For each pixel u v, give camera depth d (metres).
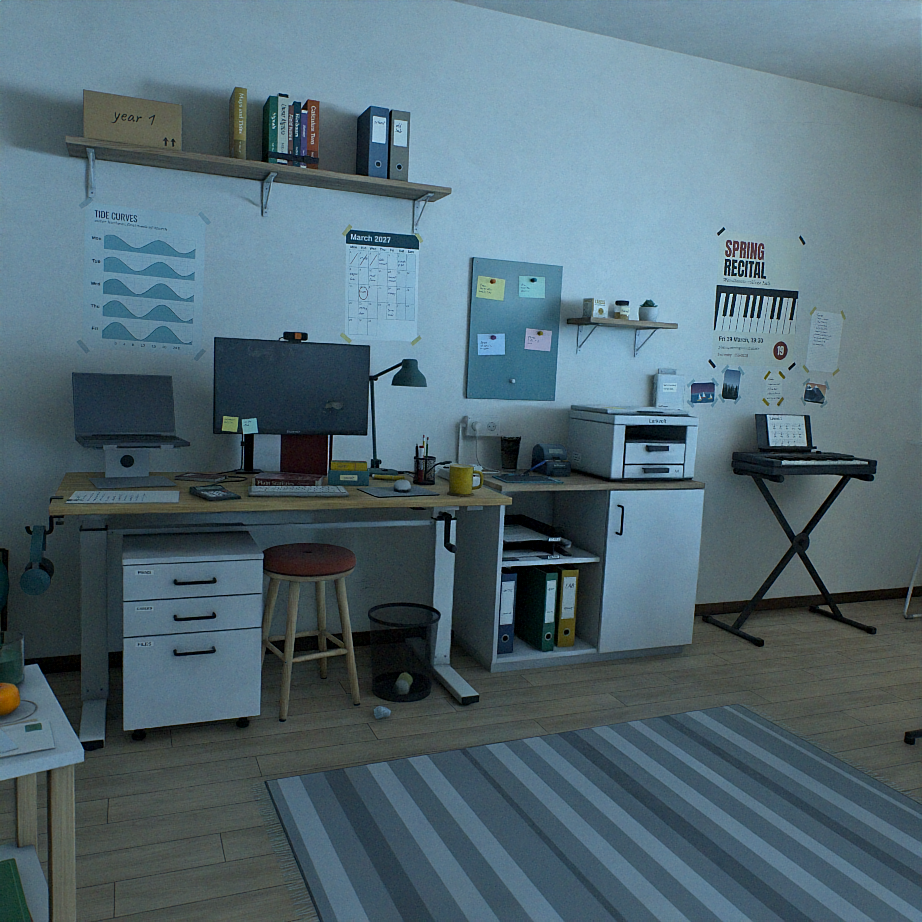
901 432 4.410
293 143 2.872
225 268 3.010
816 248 4.031
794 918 1.784
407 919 1.723
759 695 3.056
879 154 4.104
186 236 2.945
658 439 3.365
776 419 3.919
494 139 3.335
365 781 2.283
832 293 4.106
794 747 2.621
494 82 3.304
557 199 3.474
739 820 2.171
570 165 3.476
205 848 1.948
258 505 2.430
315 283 3.139
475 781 2.311
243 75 2.948
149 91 2.841
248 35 2.937
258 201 3.023
